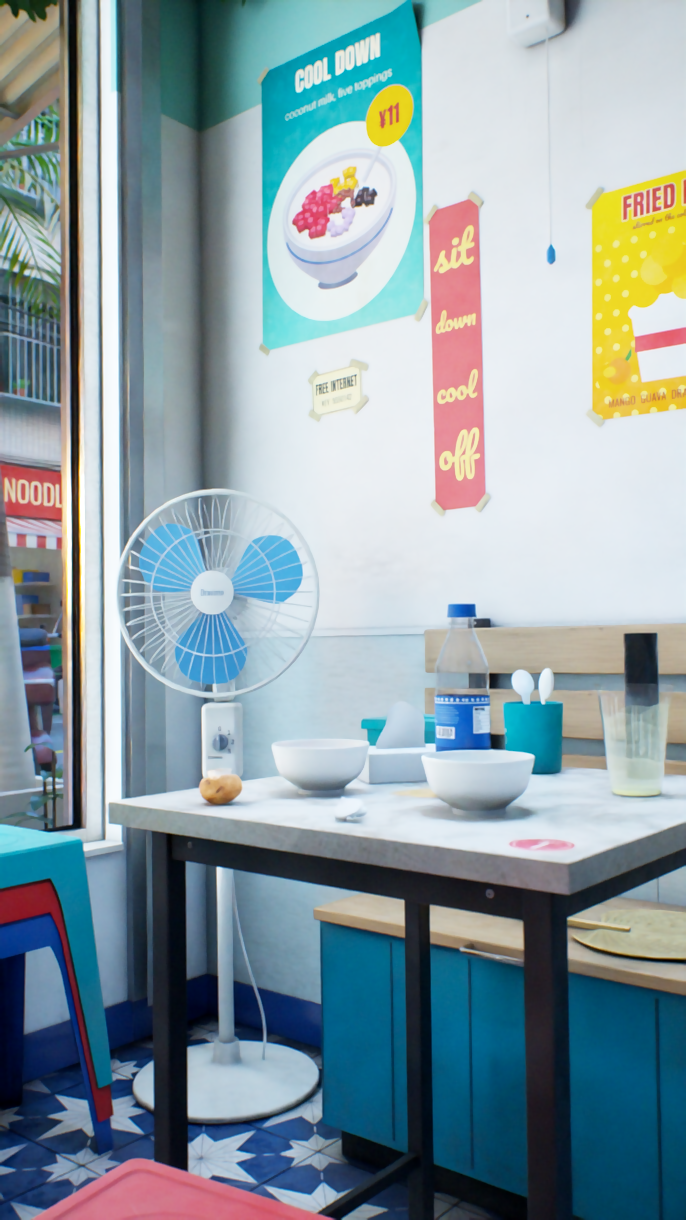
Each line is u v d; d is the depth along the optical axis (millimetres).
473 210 2191
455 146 2224
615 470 1984
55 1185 1820
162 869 1232
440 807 1163
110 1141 1947
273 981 2522
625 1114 1541
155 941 1238
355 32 2400
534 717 1442
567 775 1429
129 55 2526
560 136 2067
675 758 1901
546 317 2081
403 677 2289
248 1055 2279
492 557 2153
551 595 2067
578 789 1292
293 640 2495
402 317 2305
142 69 2488
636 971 1514
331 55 2444
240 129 2634
